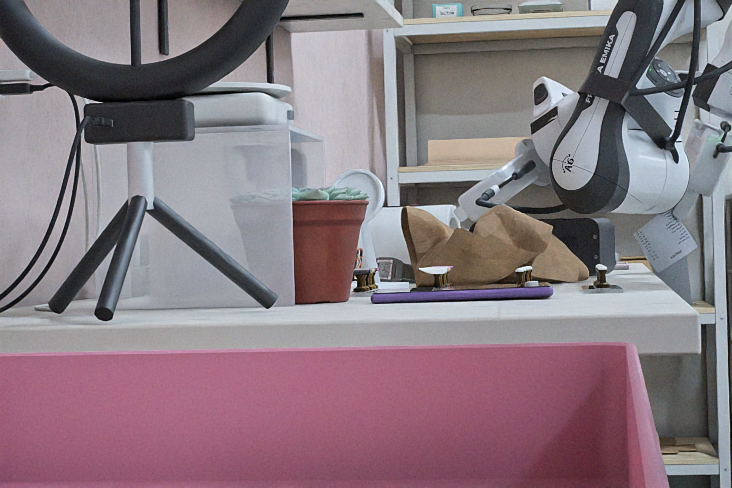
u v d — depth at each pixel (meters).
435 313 1.137
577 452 0.481
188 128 1.200
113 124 1.205
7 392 0.507
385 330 1.078
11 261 1.498
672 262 2.079
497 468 0.484
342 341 1.082
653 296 1.326
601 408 0.480
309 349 0.493
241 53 1.193
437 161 3.906
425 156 4.169
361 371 0.490
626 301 1.244
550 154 1.937
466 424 0.486
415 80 4.172
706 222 4.030
